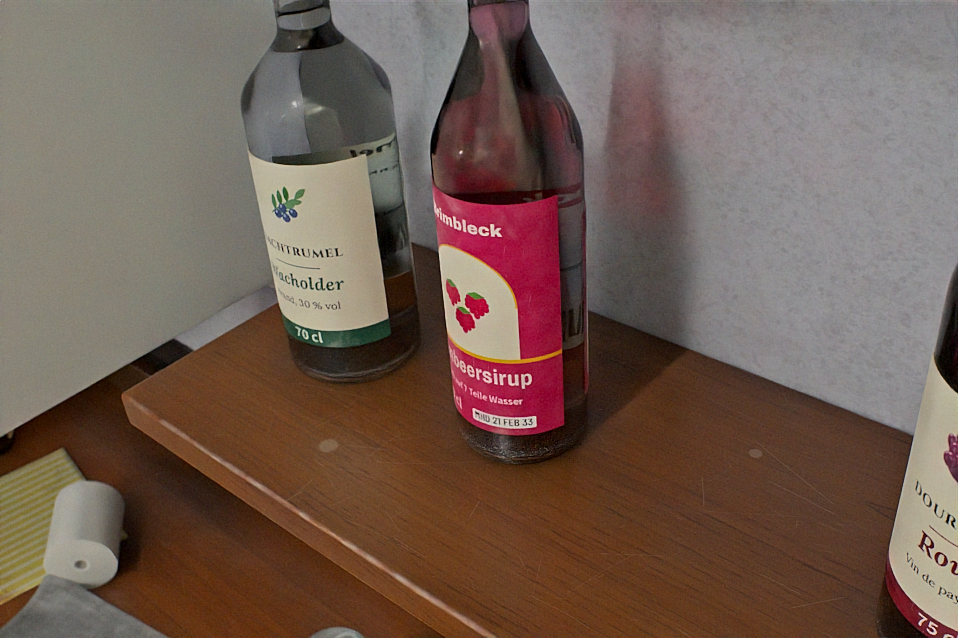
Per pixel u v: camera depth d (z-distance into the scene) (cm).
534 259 46.7
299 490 53.5
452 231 47.2
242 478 54.9
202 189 67.9
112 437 117.3
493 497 52.1
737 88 51.5
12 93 55.8
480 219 45.8
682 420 56.1
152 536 103.4
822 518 49.2
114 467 112.8
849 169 49.4
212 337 105.4
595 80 57.3
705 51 51.8
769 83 50.2
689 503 50.7
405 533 50.3
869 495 50.2
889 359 52.9
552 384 51.0
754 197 53.9
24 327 60.9
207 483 109.7
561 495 51.8
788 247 53.9
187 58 63.7
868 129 47.8
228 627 92.9
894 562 40.0
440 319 66.1
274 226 55.7
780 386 58.0
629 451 54.3
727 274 57.4
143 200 64.6
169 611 94.9
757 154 52.5
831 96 48.3
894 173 48.0
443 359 62.4
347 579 97.0
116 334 66.2
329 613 93.6
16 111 56.3
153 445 115.6
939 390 34.8
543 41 58.5
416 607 48.1
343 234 54.9
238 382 61.8
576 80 58.2
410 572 48.2
